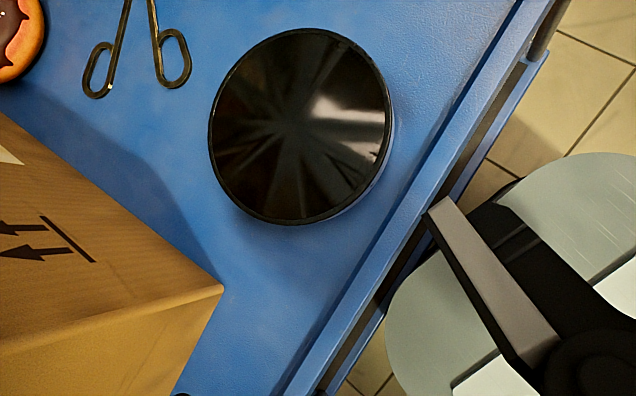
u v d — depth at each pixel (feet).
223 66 0.882
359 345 2.359
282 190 0.718
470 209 2.685
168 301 0.665
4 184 0.750
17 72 1.082
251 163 0.746
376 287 0.723
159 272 0.738
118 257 0.712
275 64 0.746
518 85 2.168
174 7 0.950
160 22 0.962
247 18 0.870
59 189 0.854
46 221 0.696
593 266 1.587
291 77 0.732
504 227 0.206
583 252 1.603
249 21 0.867
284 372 0.767
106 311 0.555
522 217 1.695
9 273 0.528
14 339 0.434
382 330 2.826
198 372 0.837
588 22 2.526
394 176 0.723
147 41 0.972
